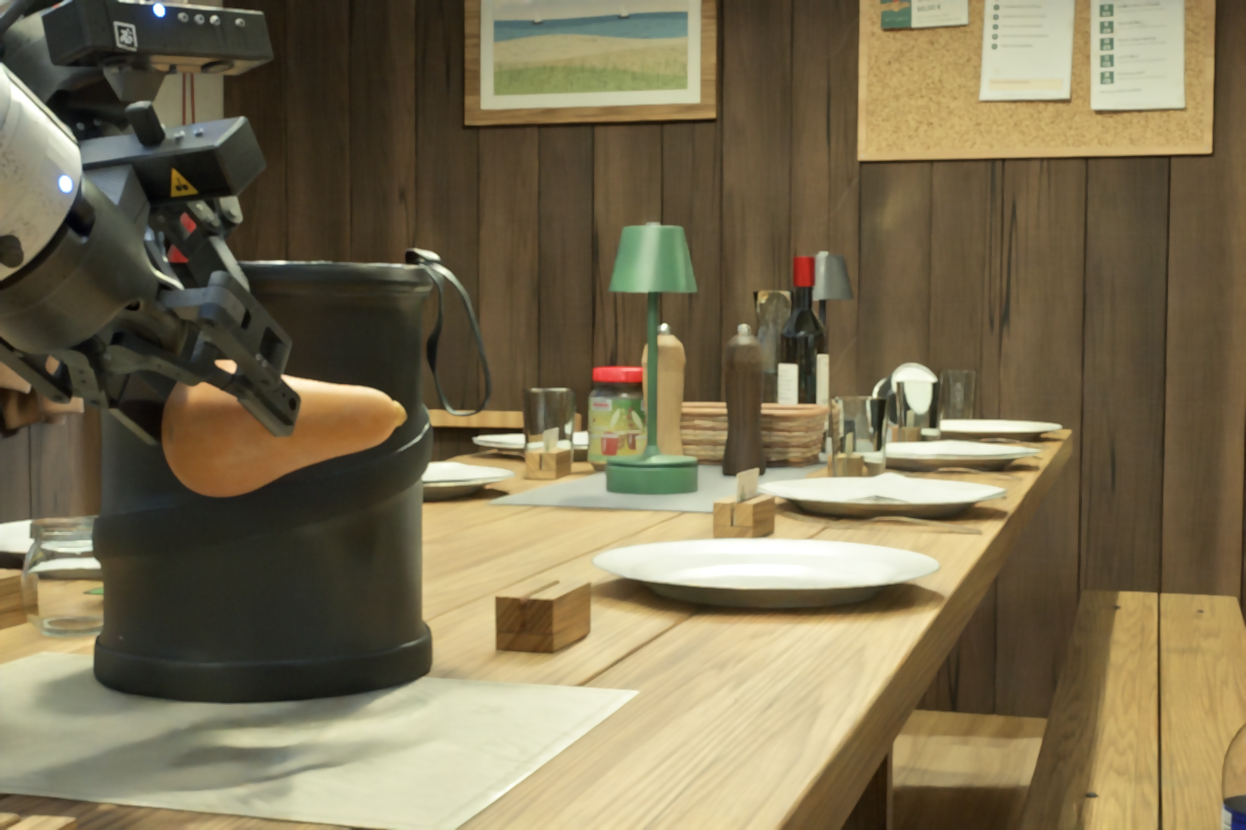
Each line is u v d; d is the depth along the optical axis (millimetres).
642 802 791
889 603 1338
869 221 4408
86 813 770
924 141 4346
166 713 959
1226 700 2411
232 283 782
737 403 2361
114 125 936
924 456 2639
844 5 4394
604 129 4587
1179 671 2606
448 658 1118
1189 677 2564
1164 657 2713
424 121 4726
